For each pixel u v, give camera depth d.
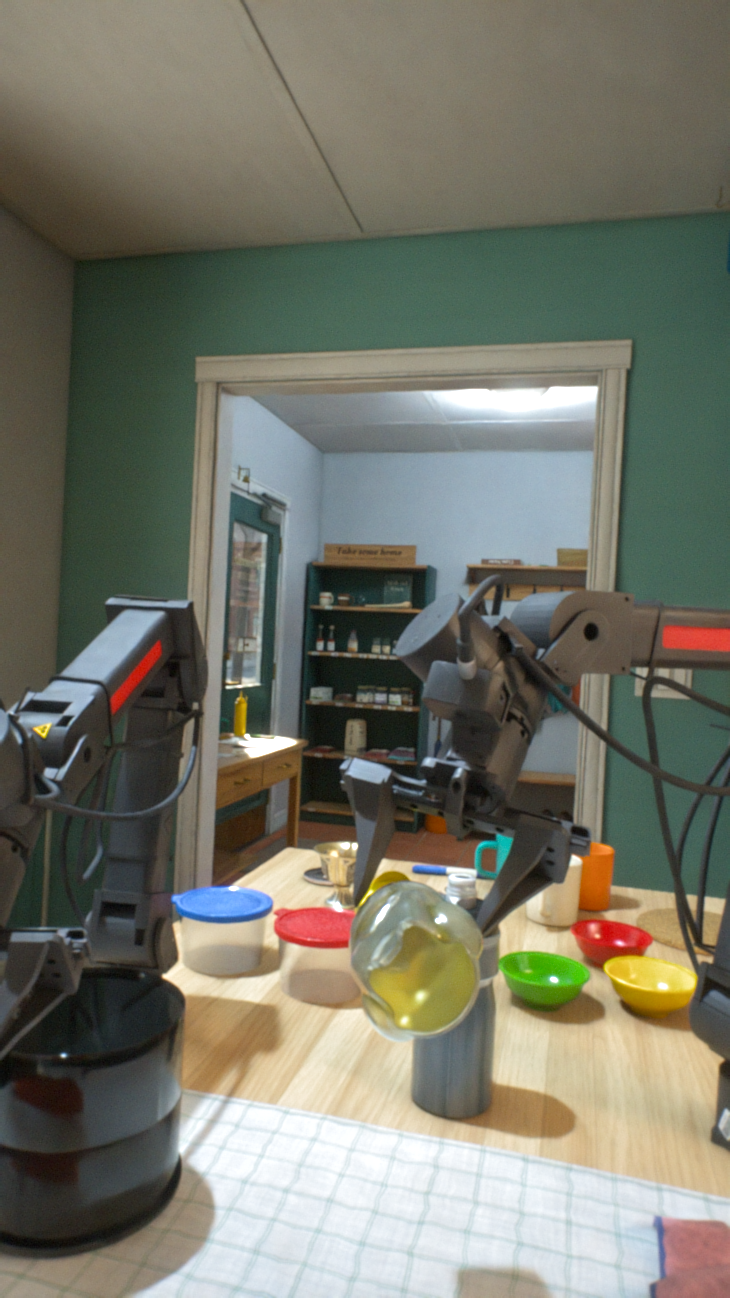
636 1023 0.938
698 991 0.720
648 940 1.099
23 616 2.953
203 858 3.043
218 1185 0.624
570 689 5.702
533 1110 0.750
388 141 2.290
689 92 2.030
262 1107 0.731
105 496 3.099
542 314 2.699
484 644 0.585
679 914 0.795
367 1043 0.859
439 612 0.598
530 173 2.409
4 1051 0.492
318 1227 0.585
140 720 0.873
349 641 5.896
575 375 2.672
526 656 0.585
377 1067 0.812
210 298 2.993
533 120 2.167
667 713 2.603
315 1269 0.546
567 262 2.679
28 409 2.920
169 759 0.869
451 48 1.921
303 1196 0.617
